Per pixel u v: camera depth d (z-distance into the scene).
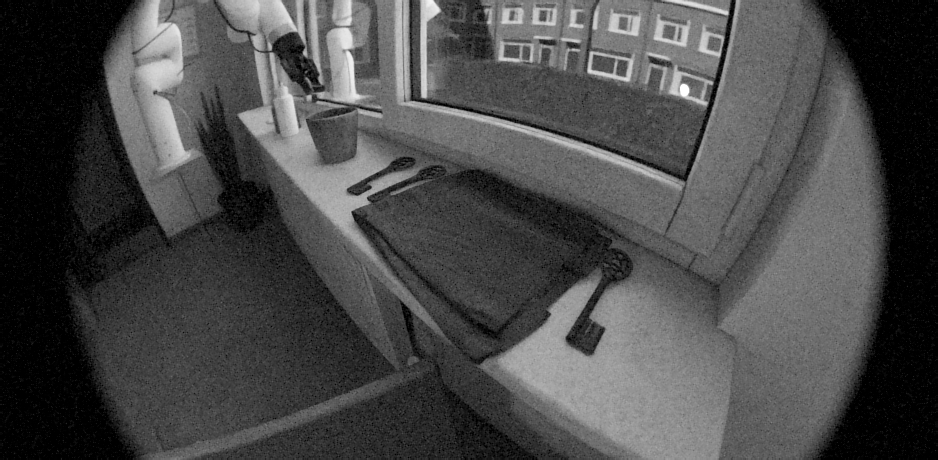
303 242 1.189
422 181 0.436
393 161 0.480
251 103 1.622
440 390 0.286
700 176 0.221
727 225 0.213
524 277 0.265
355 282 0.703
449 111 0.432
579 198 0.358
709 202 0.224
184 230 1.570
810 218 0.123
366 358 1.067
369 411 0.236
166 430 0.549
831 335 0.118
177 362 0.820
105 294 0.941
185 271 1.306
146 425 0.511
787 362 0.160
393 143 0.588
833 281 0.114
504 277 0.262
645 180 0.266
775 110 0.143
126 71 0.749
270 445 0.180
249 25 0.389
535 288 0.253
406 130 0.511
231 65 1.397
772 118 0.148
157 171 0.468
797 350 0.150
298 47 0.489
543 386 0.182
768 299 0.168
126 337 0.790
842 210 0.098
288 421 0.192
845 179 0.090
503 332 0.216
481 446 0.808
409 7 0.403
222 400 0.763
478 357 0.190
